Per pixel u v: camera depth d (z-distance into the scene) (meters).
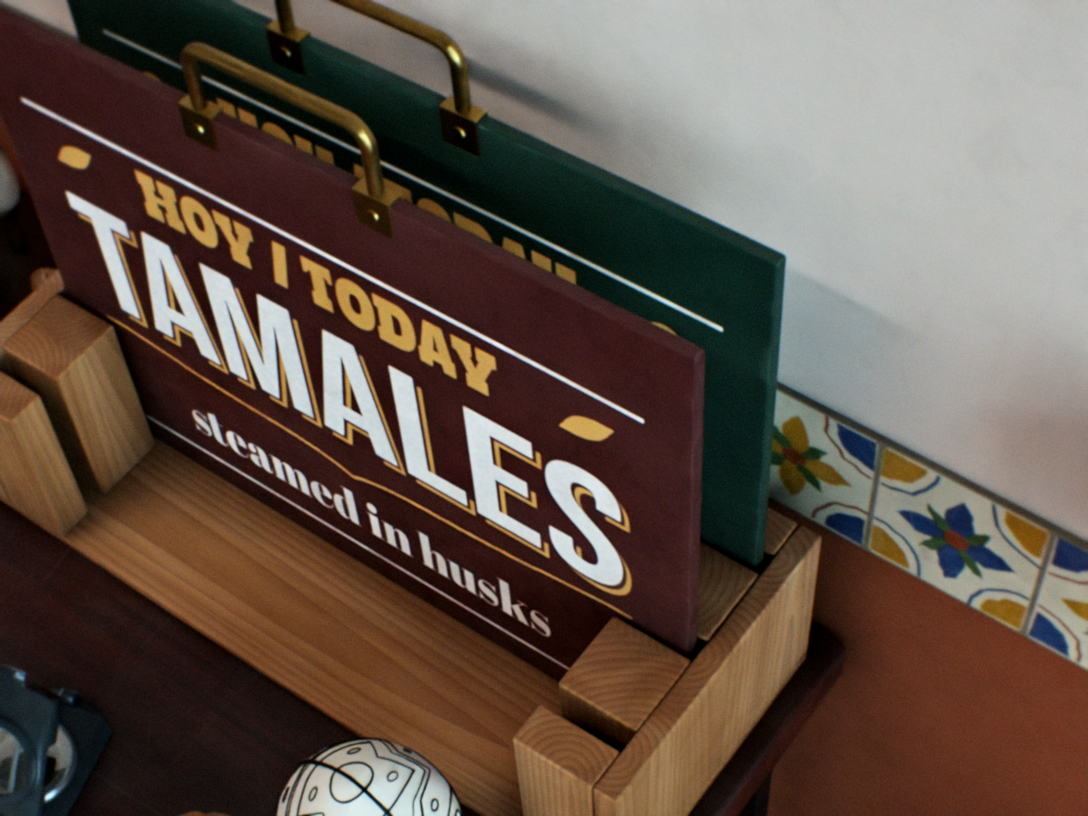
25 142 1.035
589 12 0.865
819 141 0.832
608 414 0.859
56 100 0.974
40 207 1.087
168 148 0.936
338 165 0.976
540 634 1.081
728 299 0.851
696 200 0.919
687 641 0.974
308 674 1.131
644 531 0.917
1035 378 0.856
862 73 0.784
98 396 1.158
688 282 0.861
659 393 0.819
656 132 0.900
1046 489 0.909
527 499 0.970
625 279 0.891
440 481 1.018
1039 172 0.761
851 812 1.299
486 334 0.875
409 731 1.104
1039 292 0.813
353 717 1.112
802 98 0.819
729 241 0.821
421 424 0.983
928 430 0.936
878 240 0.856
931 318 0.872
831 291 0.905
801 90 0.816
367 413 1.014
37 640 1.167
